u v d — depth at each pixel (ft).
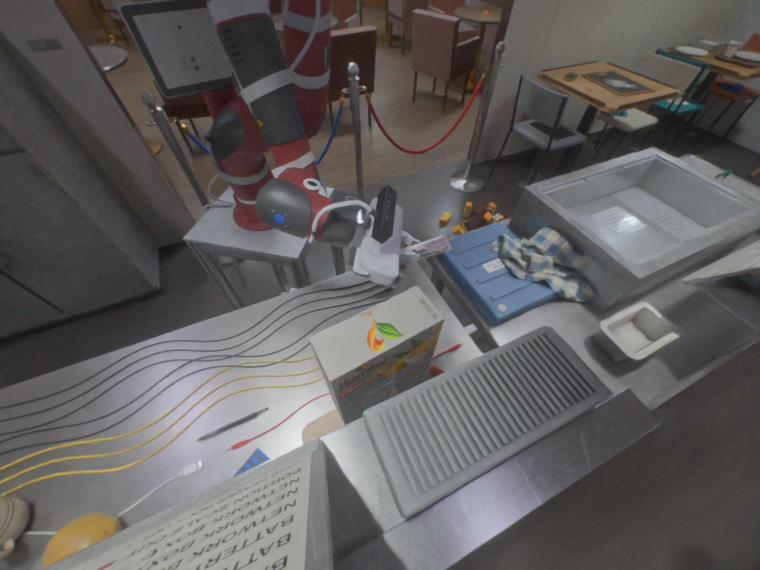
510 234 3.123
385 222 1.694
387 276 1.772
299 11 1.942
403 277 2.952
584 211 3.456
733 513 4.124
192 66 2.262
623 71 7.710
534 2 6.646
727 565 3.800
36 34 4.126
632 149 10.067
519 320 2.669
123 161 5.569
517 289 2.674
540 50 7.558
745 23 9.453
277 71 1.715
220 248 3.239
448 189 8.592
